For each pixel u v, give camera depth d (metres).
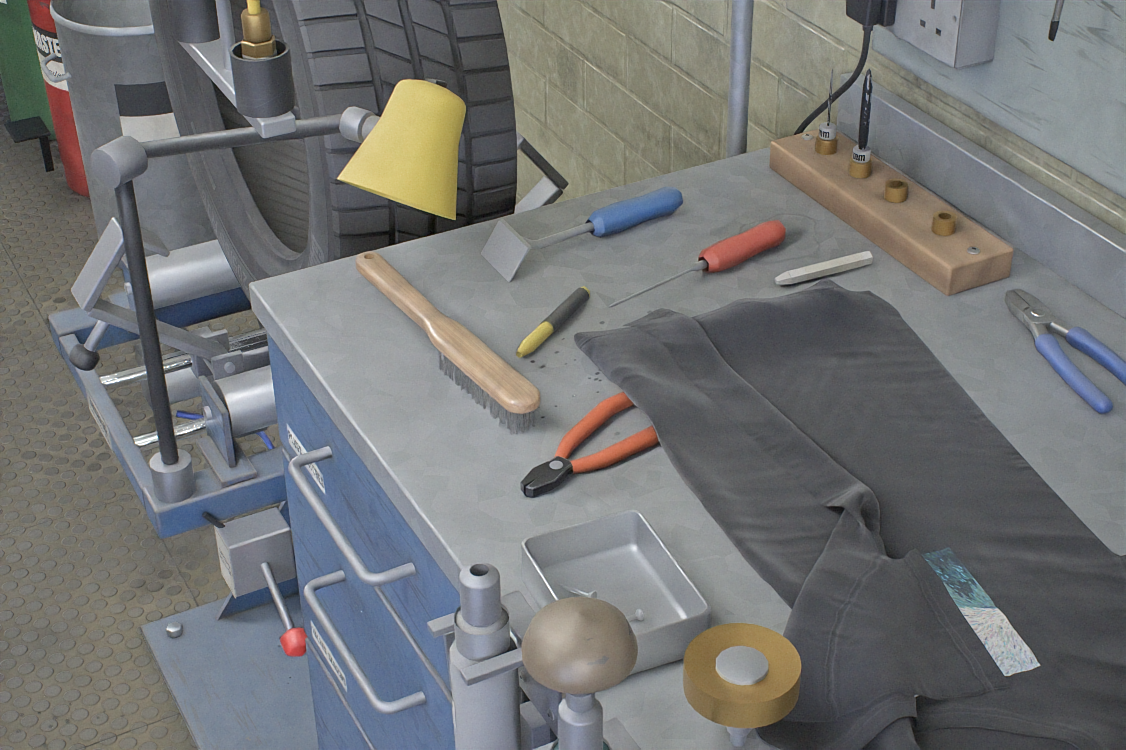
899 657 1.135
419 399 1.419
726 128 2.058
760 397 1.395
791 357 1.457
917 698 1.129
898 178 1.659
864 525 1.237
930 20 1.568
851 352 1.463
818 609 1.171
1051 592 1.212
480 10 1.701
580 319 1.516
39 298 3.303
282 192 2.214
